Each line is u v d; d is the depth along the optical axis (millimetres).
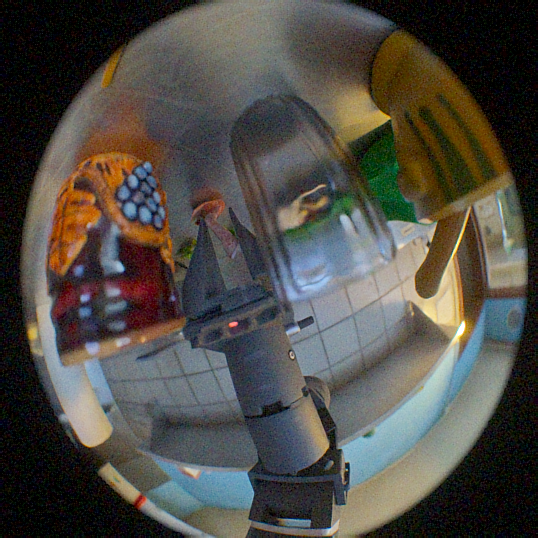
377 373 467
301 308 551
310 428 74
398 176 51
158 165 71
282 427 72
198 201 129
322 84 53
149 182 55
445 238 67
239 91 50
